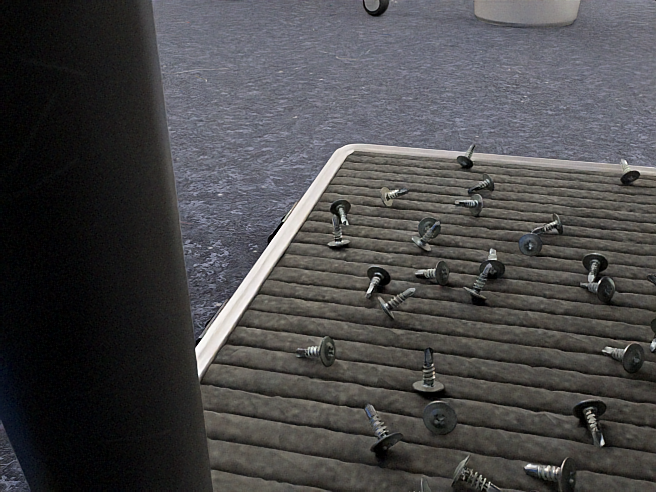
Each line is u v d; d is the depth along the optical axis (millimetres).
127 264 97
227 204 756
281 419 342
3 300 94
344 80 1202
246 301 431
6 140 79
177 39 1480
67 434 112
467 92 1142
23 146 80
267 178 820
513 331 408
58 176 85
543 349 393
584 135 960
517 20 1609
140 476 123
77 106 81
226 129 972
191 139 936
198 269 633
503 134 962
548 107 1073
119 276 97
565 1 1597
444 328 411
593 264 462
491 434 333
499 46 1441
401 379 369
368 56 1357
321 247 497
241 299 432
